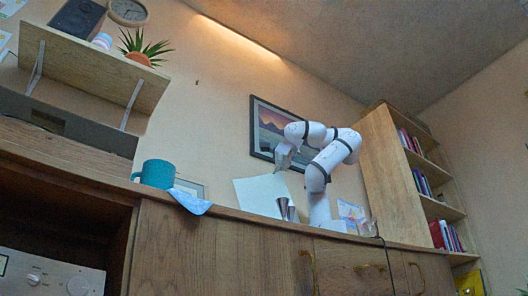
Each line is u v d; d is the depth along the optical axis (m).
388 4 1.863
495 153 2.086
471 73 2.406
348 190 1.841
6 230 0.633
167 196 0.582
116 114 1.101
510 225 1.816
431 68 2.358
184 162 1.203
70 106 0.981
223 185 1.270
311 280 0.714
